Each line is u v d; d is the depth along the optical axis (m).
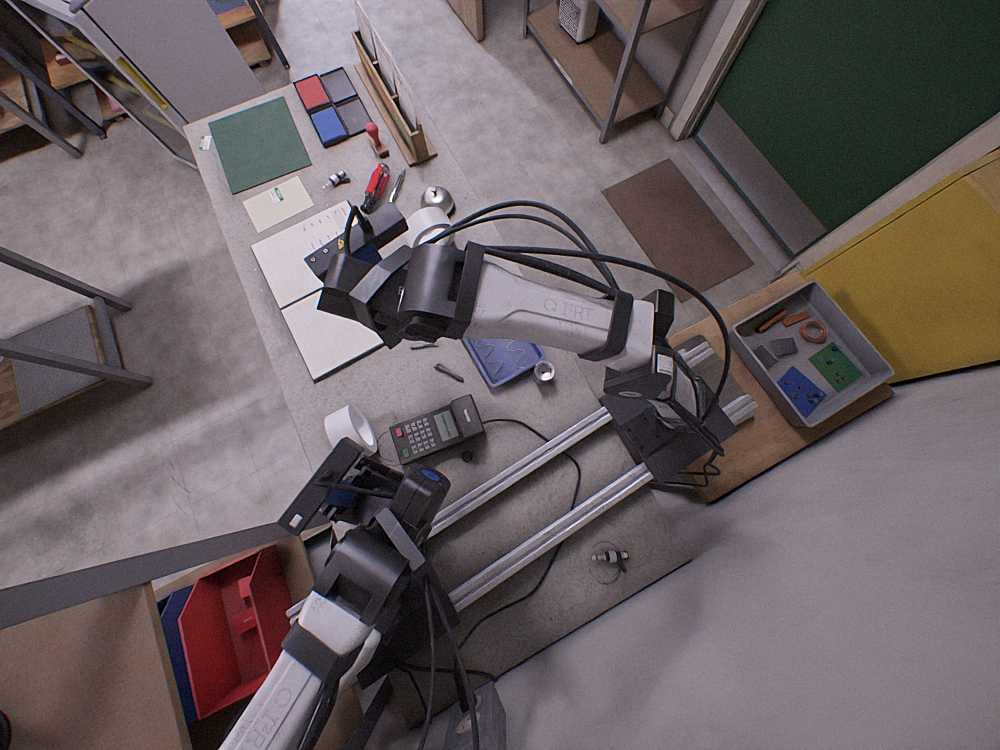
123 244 2.010
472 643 0.699
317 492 0.464
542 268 0.359
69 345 1.676
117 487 1.692
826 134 1.548
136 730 0.430
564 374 0.828
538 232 2.003
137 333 1.880
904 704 0.316
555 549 0.739
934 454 0.652
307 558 0.808
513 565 0.707
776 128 1.712
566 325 0.355
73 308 1.918
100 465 1.717
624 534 0.744
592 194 2.059
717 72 1.774
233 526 1.645
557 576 0.726
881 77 1.321
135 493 1.684
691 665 0.478
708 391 0.768
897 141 1.360
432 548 0.741
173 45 1.515
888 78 1.306
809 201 1.727
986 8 1.062
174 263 1.978
